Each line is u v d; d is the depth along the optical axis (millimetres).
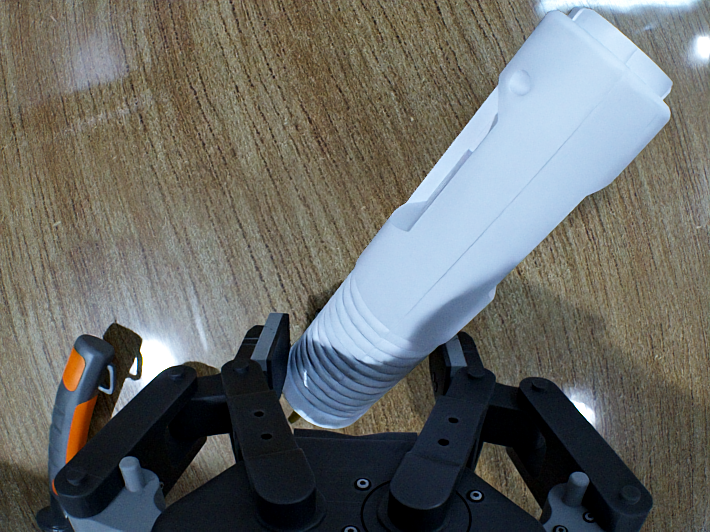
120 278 239
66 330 236
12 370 234
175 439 141
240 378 141
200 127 243
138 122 241
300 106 246
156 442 120
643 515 89
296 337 244
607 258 255
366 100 248
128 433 114
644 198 257
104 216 239
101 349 213
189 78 243
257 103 245
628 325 256
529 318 252
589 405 253
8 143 235
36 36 237
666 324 257
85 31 239
